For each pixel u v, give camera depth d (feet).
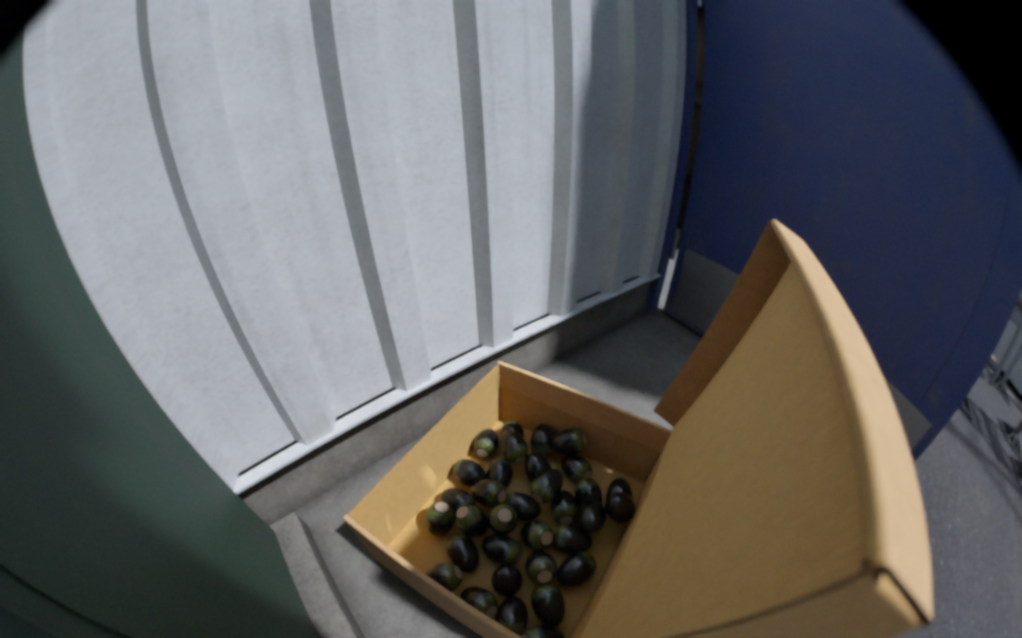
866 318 1.481
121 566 0.458
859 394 0.236
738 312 1.136
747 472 0.667
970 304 0.586
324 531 1.986
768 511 0.505
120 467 0.614
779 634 0.228
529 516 1.864
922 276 0.910
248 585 1.046
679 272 3.018
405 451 2.376
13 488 0.230
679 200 2.533
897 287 1.142
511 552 1.690
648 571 0.925
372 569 1.818
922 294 0.961
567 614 1.588
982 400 2.149
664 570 0.822
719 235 2.411
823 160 1.213
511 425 2.249
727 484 0.743
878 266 1.227
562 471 2.178
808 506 0.393
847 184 1.148
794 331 0.695
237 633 0.770
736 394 0.983
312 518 2.049
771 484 0.539
